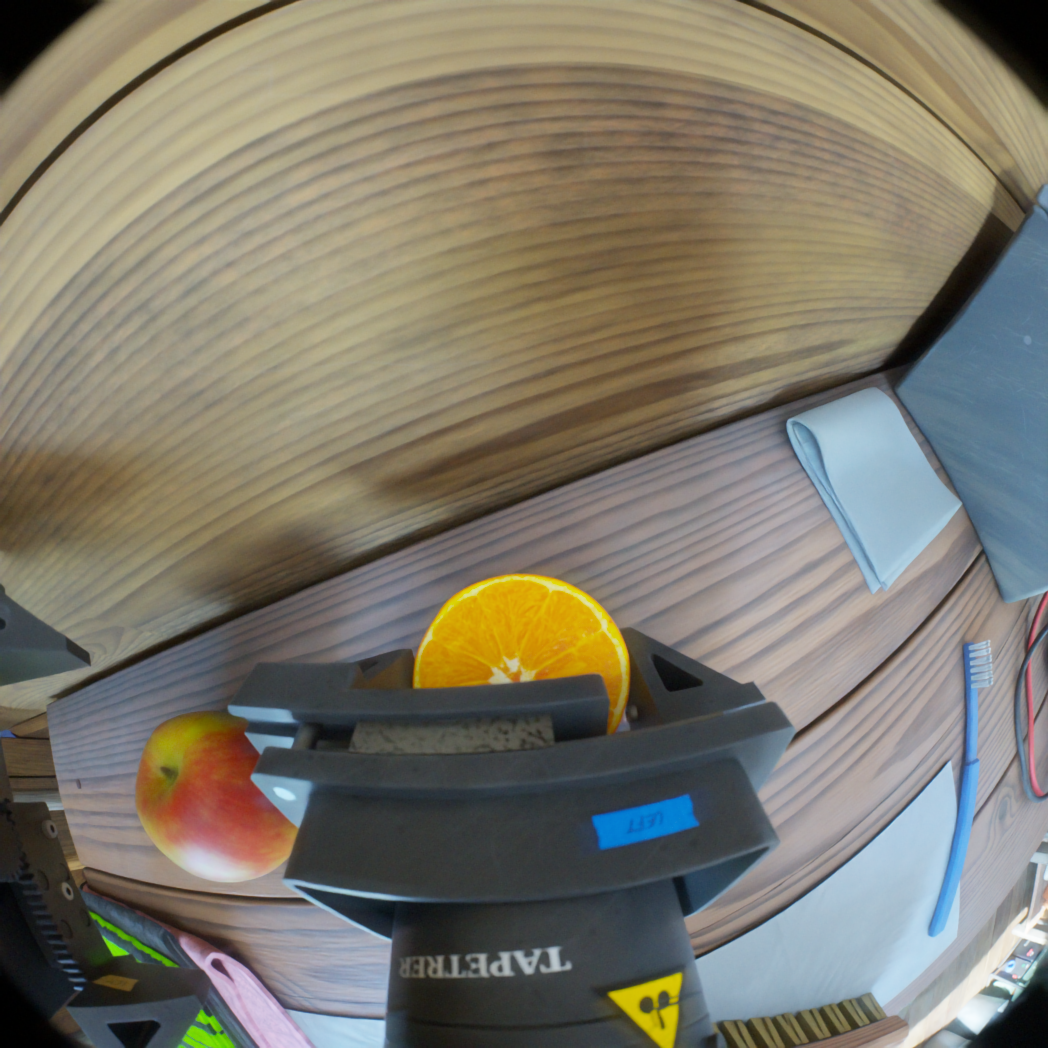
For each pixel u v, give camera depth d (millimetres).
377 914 61
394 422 108
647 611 151
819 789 115
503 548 166
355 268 61
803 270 95
